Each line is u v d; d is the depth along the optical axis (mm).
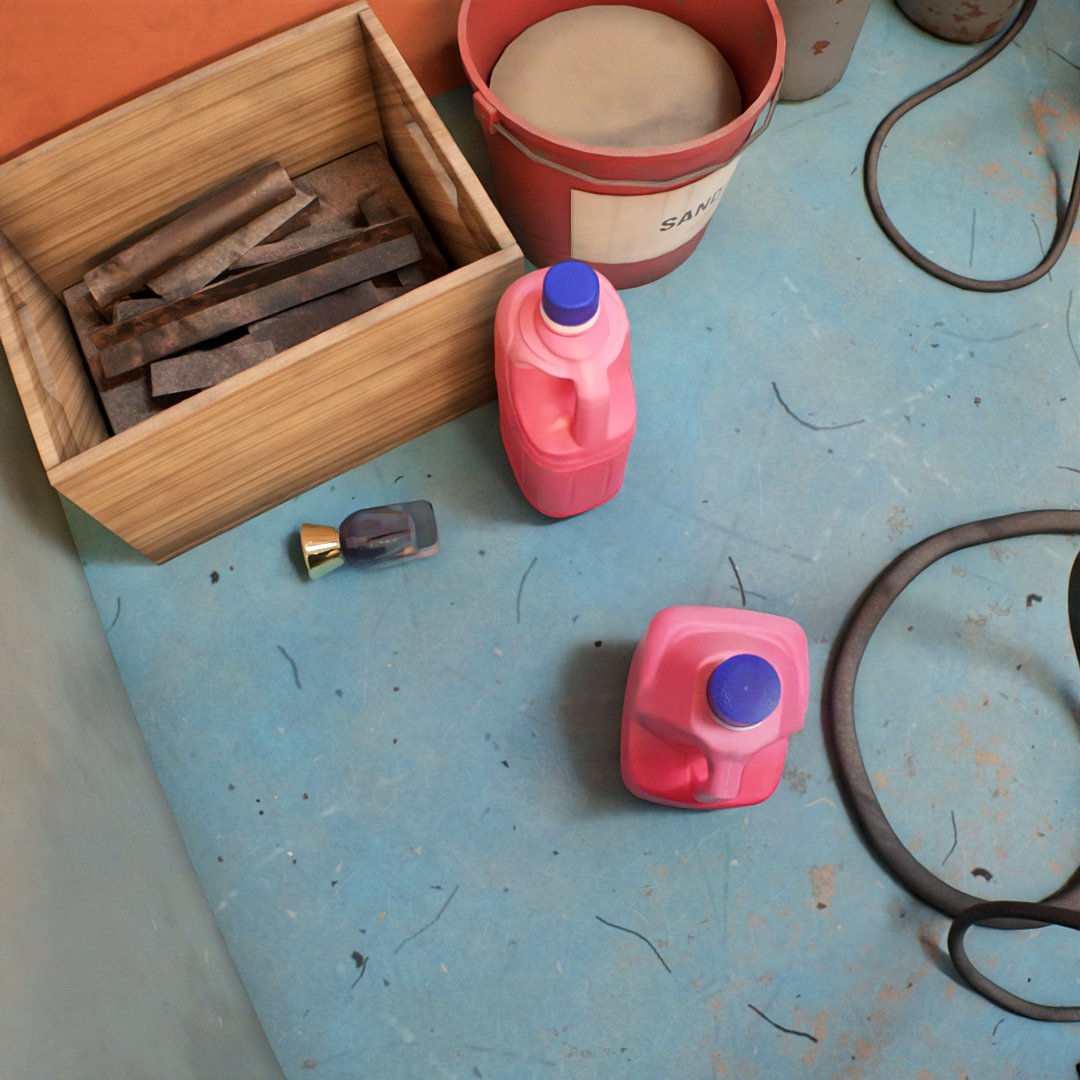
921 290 950
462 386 858
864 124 1004
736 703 626
